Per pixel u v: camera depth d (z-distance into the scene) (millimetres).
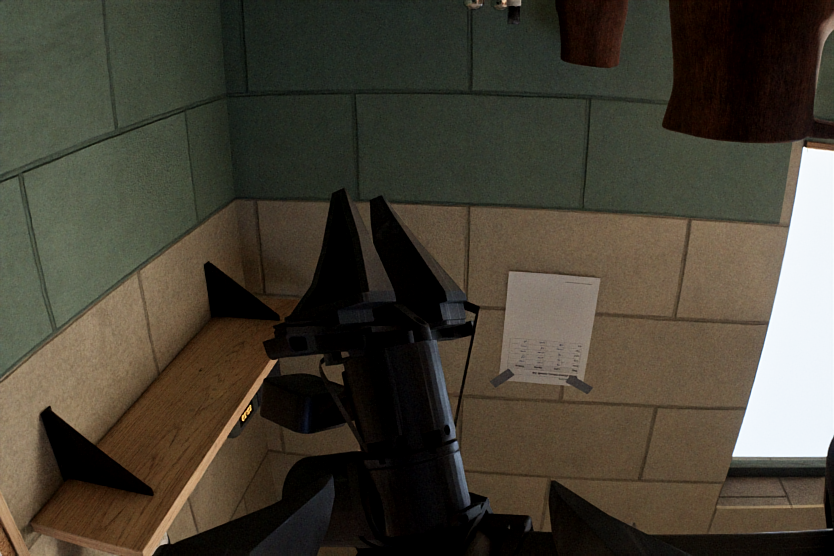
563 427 1607
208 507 1412
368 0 1265
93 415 971
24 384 802
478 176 1382
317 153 1421
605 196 1351
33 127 787
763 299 1376
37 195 812
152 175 1121
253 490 1695
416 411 348
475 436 1662
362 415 357
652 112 1259
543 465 1666
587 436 1606
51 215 847
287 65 1349
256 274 1574
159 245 1166
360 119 1374
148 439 994
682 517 1669
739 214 1309
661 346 1470
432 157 1382
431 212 1434
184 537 1289
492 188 1388
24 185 782
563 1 1027
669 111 461
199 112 1281
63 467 881
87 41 881
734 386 1479
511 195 1387
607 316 1463
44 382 847
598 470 1645
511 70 1278
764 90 388
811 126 417
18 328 788
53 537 799
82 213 922
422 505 338
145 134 1084
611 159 1316
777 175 1257
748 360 1444
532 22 1229
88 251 945
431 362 361
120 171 1017
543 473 1677
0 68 705
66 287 893
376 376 352
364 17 1281
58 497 850
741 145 1248
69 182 882
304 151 1424
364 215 1464
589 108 1281
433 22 1263
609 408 1562
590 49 1037
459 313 408
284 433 1768
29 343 812
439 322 393
